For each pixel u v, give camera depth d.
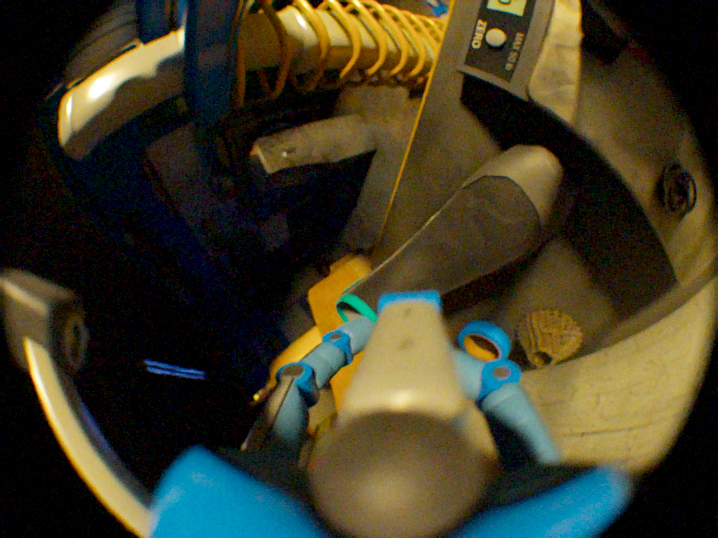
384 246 0.424
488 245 0.170
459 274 0.203
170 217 1.583
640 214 0.060
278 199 1.929
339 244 2.840
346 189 2.007
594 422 0.077
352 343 0.111
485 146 0.172
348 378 0.403
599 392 0.100
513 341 0.276
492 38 0.073
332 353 0.098
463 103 0.158
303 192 2.115
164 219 1.531
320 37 0.194
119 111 0.094
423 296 0.060
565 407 0.139
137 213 1.212
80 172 0.444
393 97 1.036
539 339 0.201
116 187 0.871
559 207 0.114
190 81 0.130
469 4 0.064
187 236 1.914
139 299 1.831
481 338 0.338
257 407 2.599
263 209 1.876
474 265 0.189
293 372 0.081
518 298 0.236
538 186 0.118
